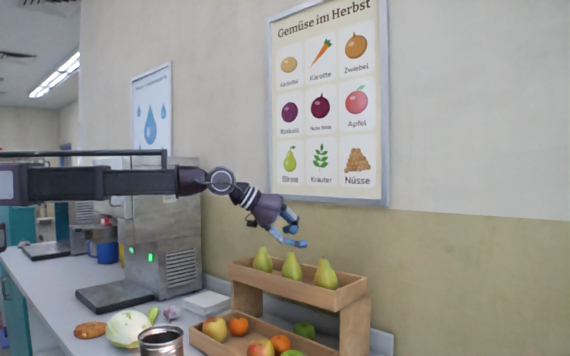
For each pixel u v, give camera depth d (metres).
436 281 0.854
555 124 0.670
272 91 1.209
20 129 8.389
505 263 0.746
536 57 0.686
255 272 1.007
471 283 0.797
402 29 0.886
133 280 1.491
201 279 1.470
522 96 0.710
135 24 1.934
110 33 2.192
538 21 0.677
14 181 0.710
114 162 1.269
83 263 1.883
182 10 1.590
